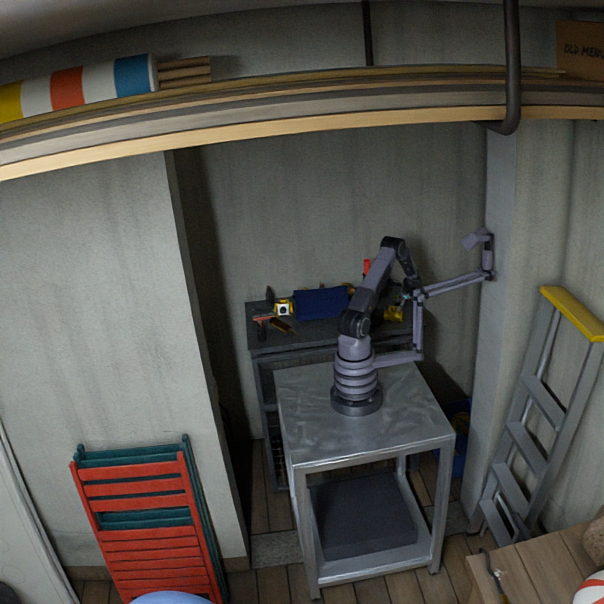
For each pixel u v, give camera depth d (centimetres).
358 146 259.2
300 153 257.4
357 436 195.5
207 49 144.7
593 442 178.9
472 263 295.1
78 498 212.0
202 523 206.3
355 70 106.6
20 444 196.4
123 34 139.1
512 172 174.3
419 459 301.7
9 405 187.9
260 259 278.9
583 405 172.1
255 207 266.5
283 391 223.0
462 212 281.0
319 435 197.7
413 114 70.7
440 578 229.4
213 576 209.6
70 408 191.5
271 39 145.8
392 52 151.3
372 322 253.7
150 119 68.8
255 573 241.7
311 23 145.0
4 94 110.2
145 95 103.7
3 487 182.4
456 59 154.0
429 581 228.8
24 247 162.7
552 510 213.2
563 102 72.6
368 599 223.9
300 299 270.1
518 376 211.0
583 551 139.3
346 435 196.5
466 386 332.8
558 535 146.8
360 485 256.0
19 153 66.8
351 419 204.1
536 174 173.7
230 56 146.5
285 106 69.2
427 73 110.0
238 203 264.5
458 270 295.9
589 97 72.5
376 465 301.1
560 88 75.8
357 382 200.5
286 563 246.2
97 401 191.5
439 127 259.4
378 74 107.4
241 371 307.0
